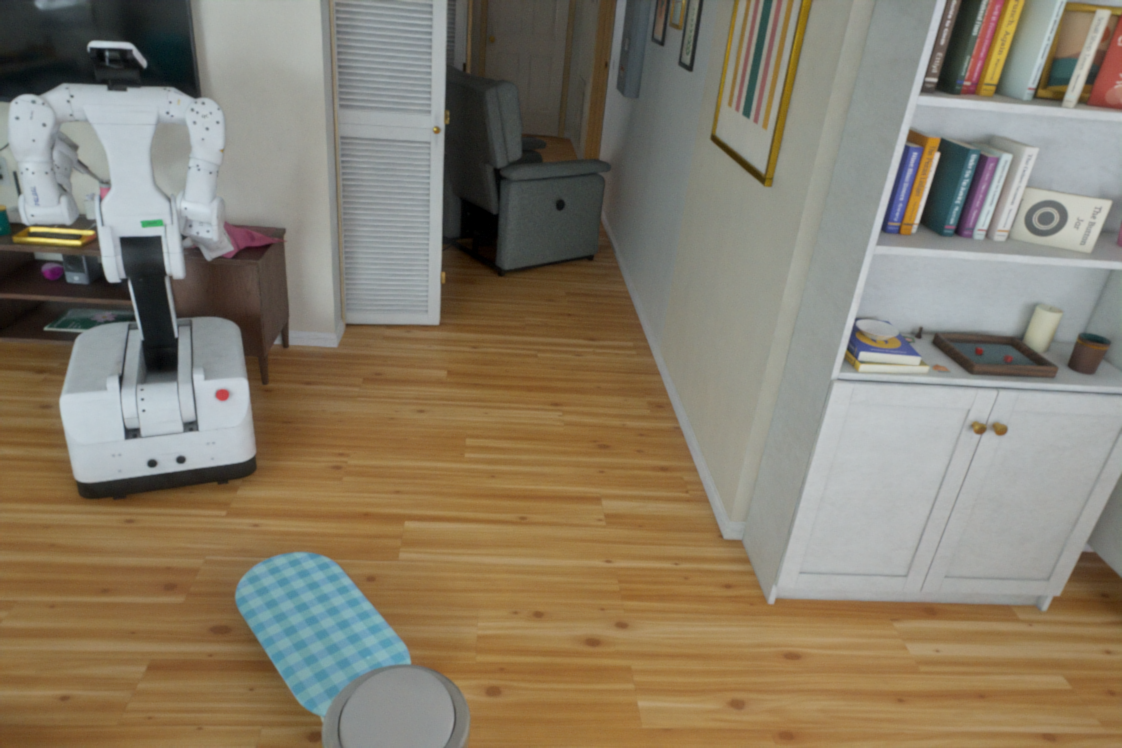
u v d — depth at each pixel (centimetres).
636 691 201.5
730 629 223.9
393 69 332.6
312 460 278.8
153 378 269.8
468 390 334.3
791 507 220.6
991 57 177.2
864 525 221.3
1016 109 171.9
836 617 232.2
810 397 211.7
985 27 174.3
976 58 177.2
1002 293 223.6
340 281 361.8
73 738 176.3
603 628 219.8
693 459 301.0
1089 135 204.3
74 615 207.3
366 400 319.2
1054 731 202.6
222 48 299.8
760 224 242.9
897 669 216.3
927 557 227.2
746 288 252.8
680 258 341.2
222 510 250.2
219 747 177.4
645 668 208.5
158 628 205.9
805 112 212.4
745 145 257.7
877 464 211.8
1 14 284.1
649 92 429.6
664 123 387.6
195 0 291.9
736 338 260.2
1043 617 240.5
